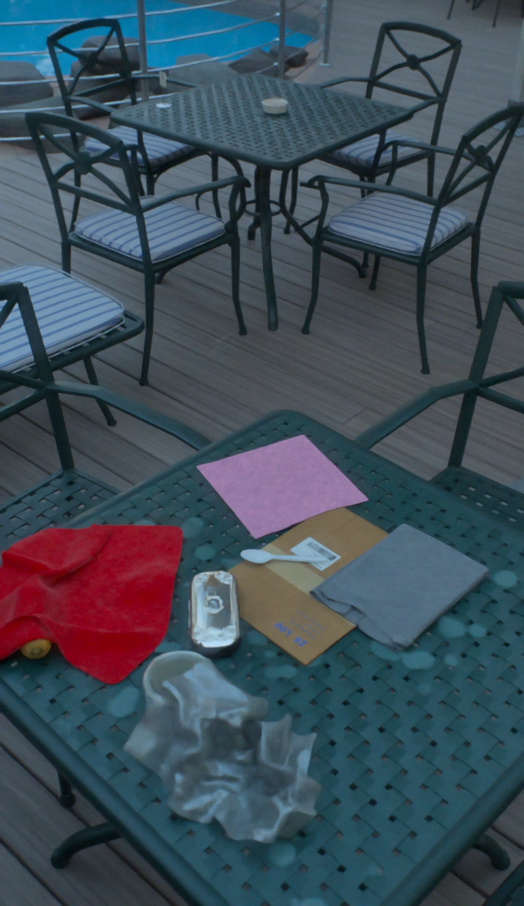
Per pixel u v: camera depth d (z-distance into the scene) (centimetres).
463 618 157.2
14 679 144.7
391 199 378.8
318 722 139.5
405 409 218.6
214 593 154.6
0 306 318.8
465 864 200.6
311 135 361.6
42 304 320.7
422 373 363.1
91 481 234.5
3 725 226.9
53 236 460.5
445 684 145.7
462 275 434.8
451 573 164.1
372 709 141.6
